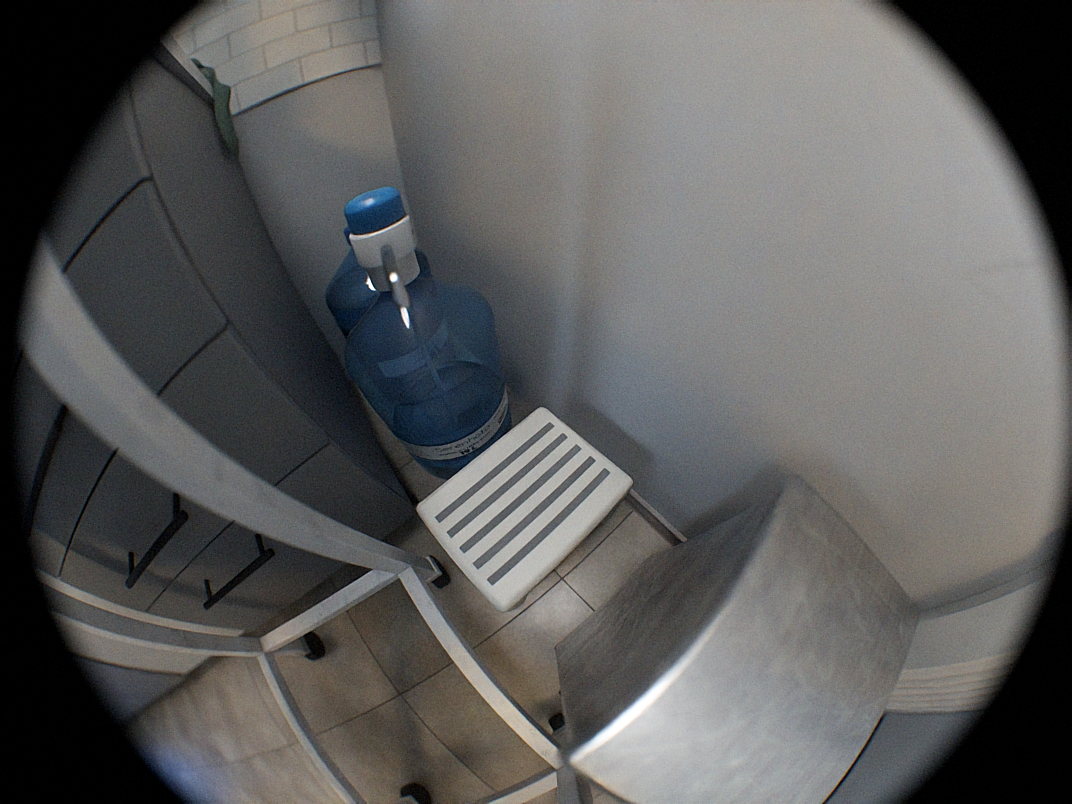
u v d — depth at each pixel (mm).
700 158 166
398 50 248
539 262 414
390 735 315
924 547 119
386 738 307
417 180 527
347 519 392
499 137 296
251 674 308
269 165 318
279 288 379
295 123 290
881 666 76
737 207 173
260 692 284
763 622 136
